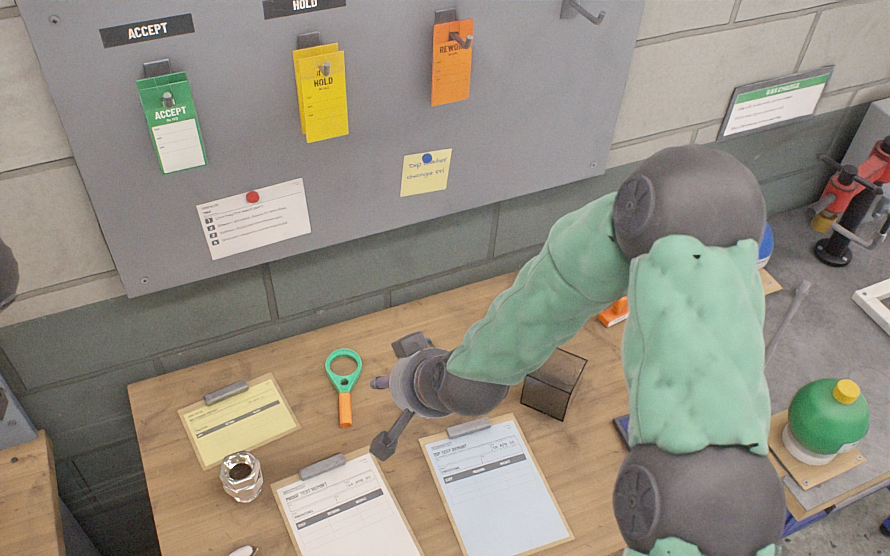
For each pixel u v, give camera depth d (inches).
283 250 45.49
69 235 39.76
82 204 38.80
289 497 44.15
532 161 48.79
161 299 45.45
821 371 55.44
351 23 36.89
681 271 18.80
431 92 41.75
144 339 47.16
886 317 58.21
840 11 51.95
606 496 45.04
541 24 41.50
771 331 57.92
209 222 41.75
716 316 18.33
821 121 60.29
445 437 47.30
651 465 18.10
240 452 43.08
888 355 56.68
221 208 41.42
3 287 22.49
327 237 46.21
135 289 42.98
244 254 44.47
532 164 48.98
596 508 44.49
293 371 50.44
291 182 42.12
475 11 39.23
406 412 35.54
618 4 42.65
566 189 53.43
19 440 47.74
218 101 36.93
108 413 50.51
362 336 52.67
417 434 47.51
